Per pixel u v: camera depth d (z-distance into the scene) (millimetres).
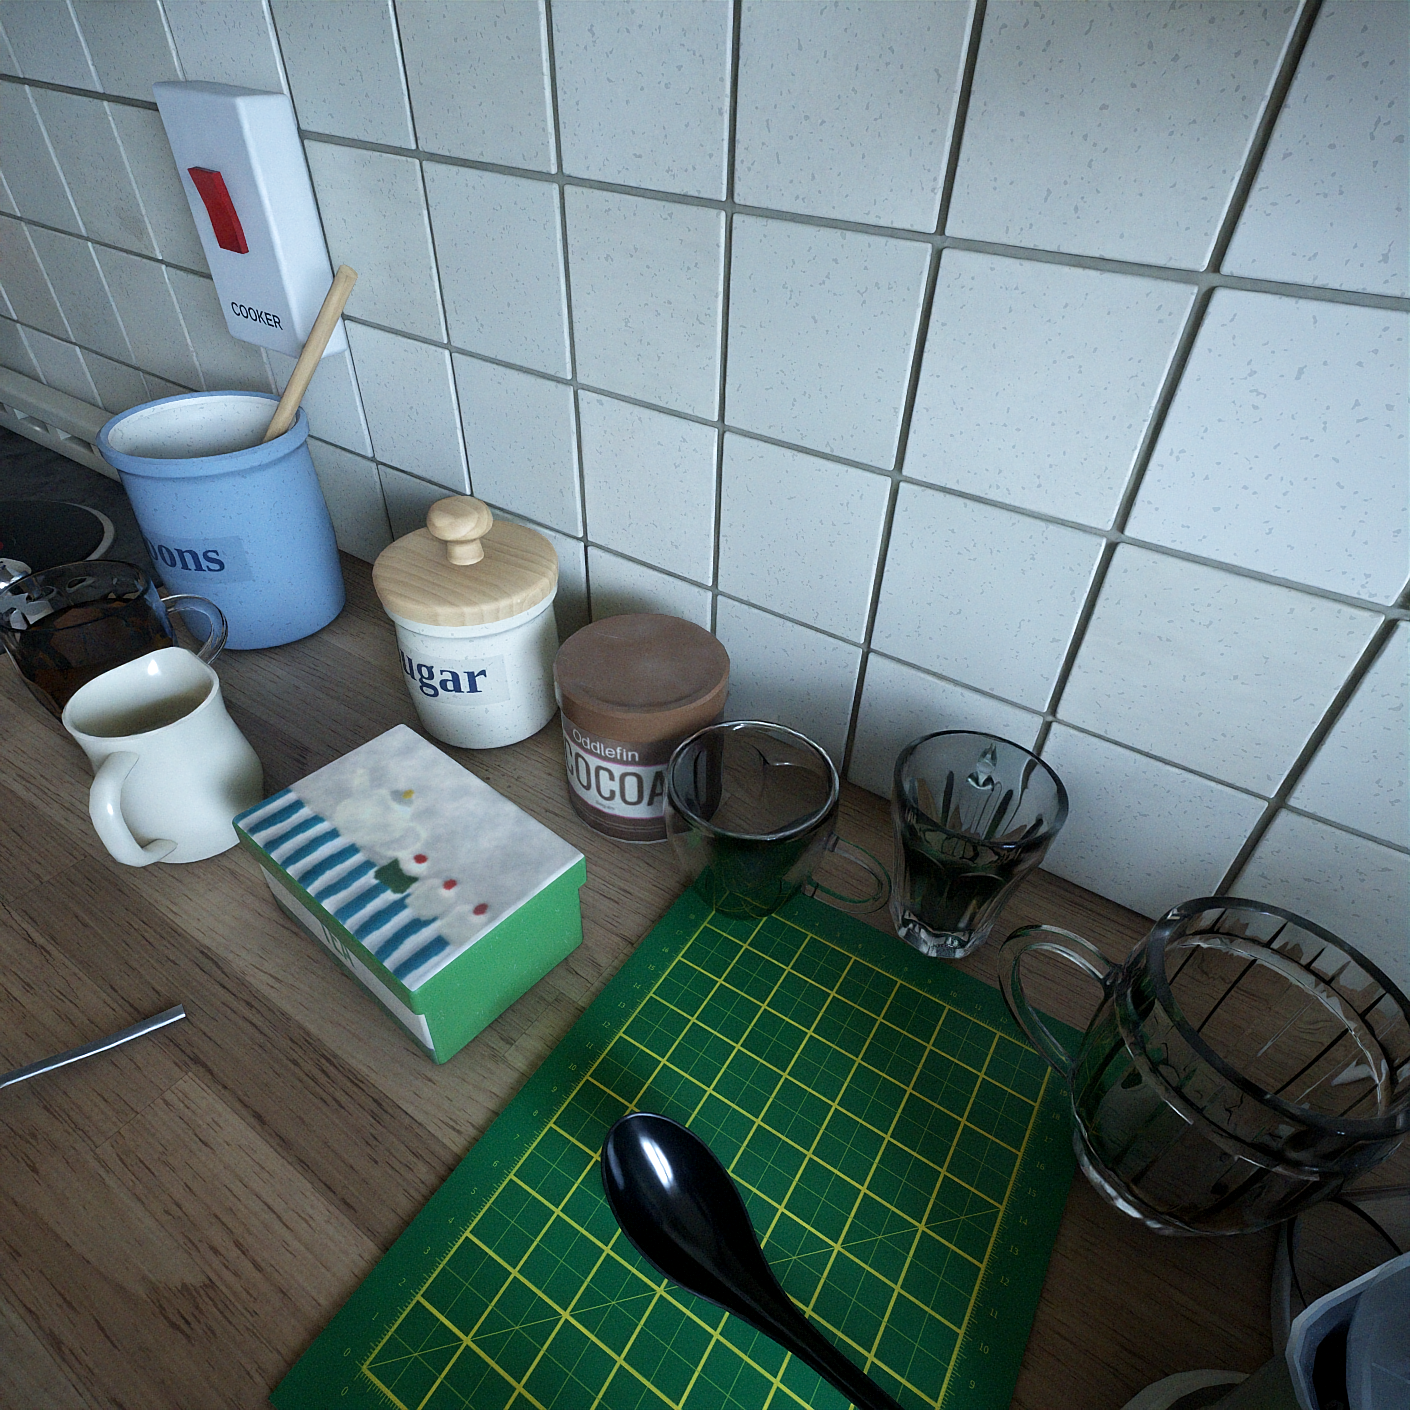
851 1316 338
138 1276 347
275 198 547
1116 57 309
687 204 427
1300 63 286
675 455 507
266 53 528
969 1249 357
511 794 551
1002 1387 324
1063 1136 393
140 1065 412
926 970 456
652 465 521
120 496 851
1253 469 347
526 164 464
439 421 609
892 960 460
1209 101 301
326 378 657
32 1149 383
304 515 630
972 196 354
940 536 437
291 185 552
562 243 481
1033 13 315
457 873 412
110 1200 368
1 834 518
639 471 529
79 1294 343
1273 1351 338
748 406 462
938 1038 427
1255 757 405
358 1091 403
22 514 801
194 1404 318
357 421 662
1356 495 333
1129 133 317
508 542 556
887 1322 337
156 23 568
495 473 603
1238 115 299
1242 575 371
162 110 552
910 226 372
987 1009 440
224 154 541
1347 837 402
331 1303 341
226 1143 385
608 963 458
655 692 476
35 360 925
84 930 468
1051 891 502
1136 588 396
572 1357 327
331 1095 402
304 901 413
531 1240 356
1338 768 387
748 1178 375
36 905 480
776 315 427
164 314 738
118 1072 409
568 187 458
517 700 558
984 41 327
